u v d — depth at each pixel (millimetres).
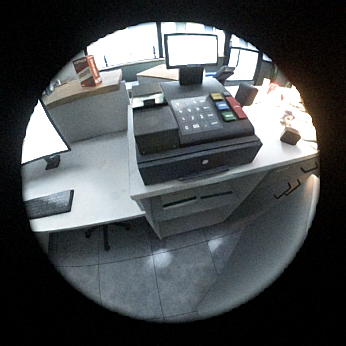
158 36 2020
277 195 873
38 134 512
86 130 886
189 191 838
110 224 1181
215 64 466
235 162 448
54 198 616
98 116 833
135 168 500
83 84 613
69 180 707
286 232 492
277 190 772
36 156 584
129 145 582
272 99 782
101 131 923
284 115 592
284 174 590
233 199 826
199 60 449
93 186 675
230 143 402
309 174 726
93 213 585
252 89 504
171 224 1150
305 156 505
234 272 737
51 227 543
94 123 863
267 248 566
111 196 635
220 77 734
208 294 852
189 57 437
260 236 734
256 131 605
